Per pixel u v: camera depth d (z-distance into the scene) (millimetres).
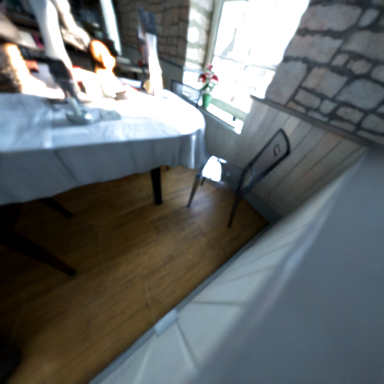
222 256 1018
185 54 1645
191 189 1461
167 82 2092
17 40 610
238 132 1306
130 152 588
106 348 609
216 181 1657
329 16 694
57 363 557
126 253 894
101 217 1029
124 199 1187
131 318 691
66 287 720
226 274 569
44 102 606
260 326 79
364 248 142
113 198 1170
